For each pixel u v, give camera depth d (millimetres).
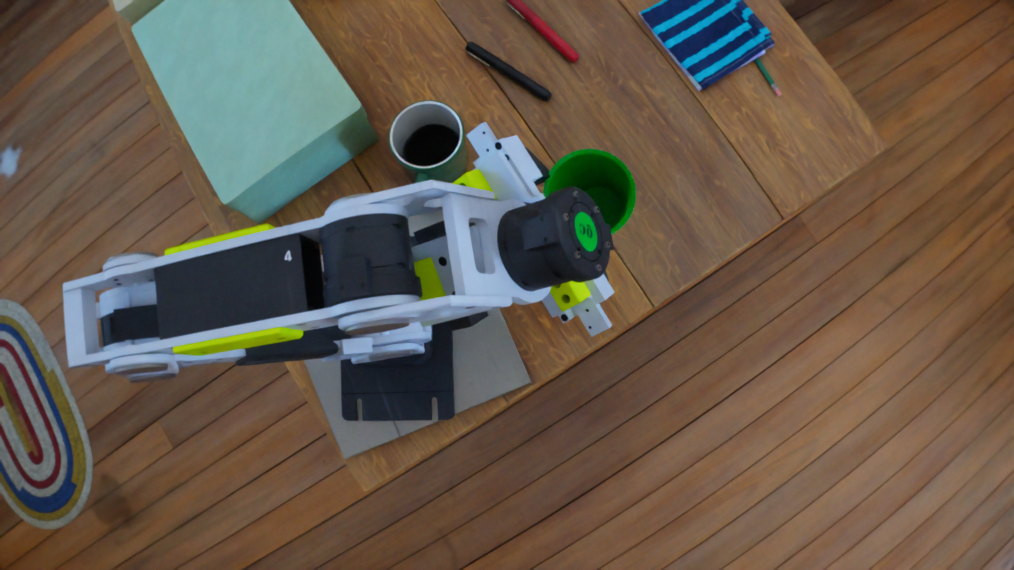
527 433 1572
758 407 1571
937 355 1578
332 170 868
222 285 450
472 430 1598
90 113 1683
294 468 1567
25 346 1602
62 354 1604
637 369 1588
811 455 1556
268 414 1582
